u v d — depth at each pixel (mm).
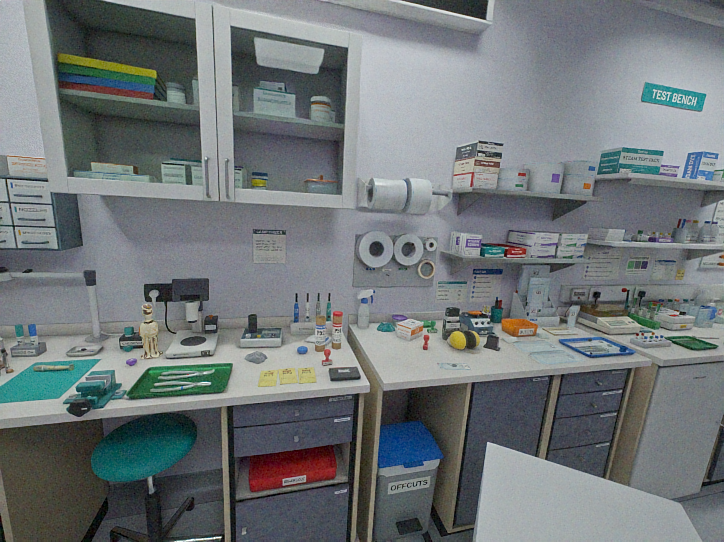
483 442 1458
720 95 2089
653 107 1981
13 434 1032
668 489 1804
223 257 1544
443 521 1560
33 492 1120
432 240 1742
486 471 1050
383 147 1624
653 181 1863
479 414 1419
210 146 1153
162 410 1009
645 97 1946
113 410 973
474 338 1488
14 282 1360
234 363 1271
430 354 1449
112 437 1273
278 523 1272
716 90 2073
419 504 1527
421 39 1561
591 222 2048
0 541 1037
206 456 1733
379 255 1650
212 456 1742
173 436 1294
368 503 1390
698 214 2263
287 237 1599
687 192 2195
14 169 1183
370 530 1399
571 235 1760
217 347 1397
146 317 1243
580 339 1704
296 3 1402
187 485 1739
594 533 868
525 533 856
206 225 1496
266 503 1240
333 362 1324
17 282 1363
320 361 1326
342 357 1372
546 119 1818
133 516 1600
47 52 994
